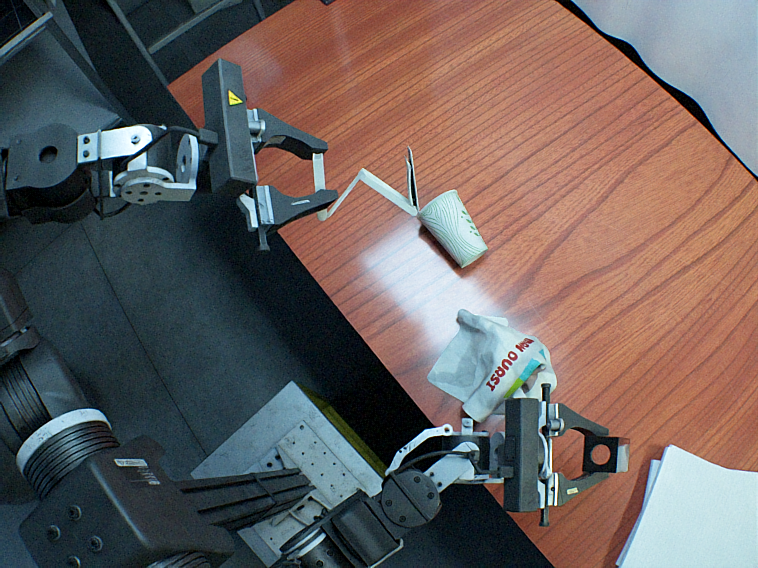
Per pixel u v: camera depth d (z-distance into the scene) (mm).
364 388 1593
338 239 918
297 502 984
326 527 575
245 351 1658
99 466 368
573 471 768
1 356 401
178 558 379
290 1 2113
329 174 958
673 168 909
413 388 830
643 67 1174
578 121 953
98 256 1811
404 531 549
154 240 1808
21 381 411
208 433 1586
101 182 426
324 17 1083
